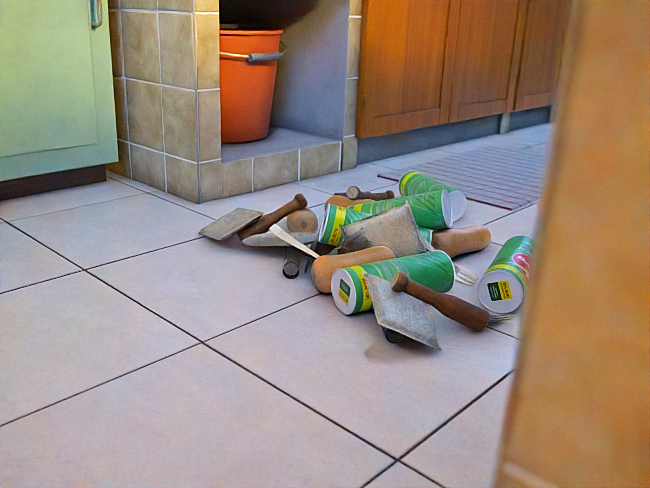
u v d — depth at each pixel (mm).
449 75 1884
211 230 1130
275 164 1494
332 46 1600
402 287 834
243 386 722
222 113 1524
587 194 204
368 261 953
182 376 736
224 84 1492
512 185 1590
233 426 653
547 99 2424
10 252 1067
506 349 825
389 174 1644
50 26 1256
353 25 1558
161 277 996
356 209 1125
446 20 1809
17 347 780
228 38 1445
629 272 200
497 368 780
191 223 1242
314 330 854
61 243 1115
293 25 1675
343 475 591
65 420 650
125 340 808
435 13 1761
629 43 184
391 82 1701
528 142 2163
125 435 632
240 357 781
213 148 1347
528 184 1607
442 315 910
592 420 221
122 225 1216
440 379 752
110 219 1246
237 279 1000
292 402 697
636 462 213
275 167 1496
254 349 801
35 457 595
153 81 1362
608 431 218
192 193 1359
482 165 1784
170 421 656
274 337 832
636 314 202
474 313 848
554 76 2431
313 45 1643
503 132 2286
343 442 636
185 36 1248
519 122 2400
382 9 1593
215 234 1105
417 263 925
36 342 794
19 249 1081
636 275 199
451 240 1080
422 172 1679
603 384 215
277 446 626
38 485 561
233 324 861
